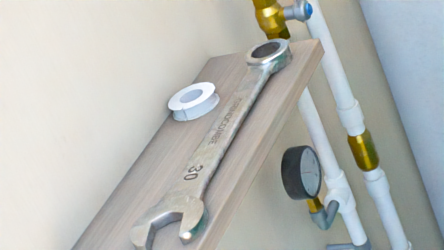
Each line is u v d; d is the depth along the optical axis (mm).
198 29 1159
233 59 1143
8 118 860
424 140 1715
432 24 1593
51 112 910
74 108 940
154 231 873
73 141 932
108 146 978
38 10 914
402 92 1679
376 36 1638
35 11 910
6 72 865
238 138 972
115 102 998
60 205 903
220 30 1204
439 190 1760
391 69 1662
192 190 895
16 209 852
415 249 1681
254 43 1277
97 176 956
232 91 1070
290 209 1300
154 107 1057
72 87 942
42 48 912
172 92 1092
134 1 1052
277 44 1096
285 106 1010
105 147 973
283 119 1002
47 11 925
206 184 906
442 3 1568
